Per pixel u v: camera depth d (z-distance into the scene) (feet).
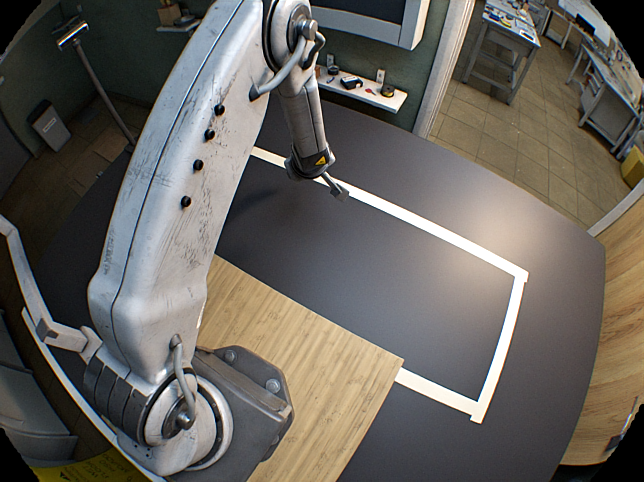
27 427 2.139
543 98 7.526
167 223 0.462
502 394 1.575
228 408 0.960
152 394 0.509
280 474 1.393
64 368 1.636
